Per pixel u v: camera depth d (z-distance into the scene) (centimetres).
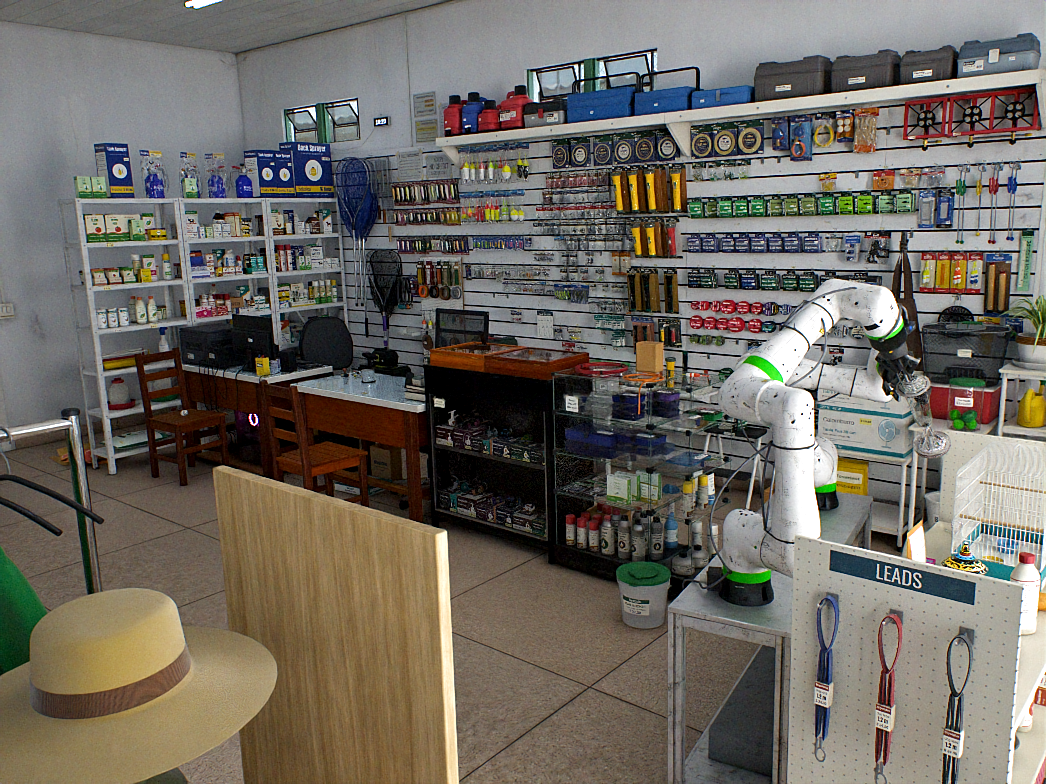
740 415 234.9
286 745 143.6
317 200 761.6
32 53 713.2
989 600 179.3
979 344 463.3
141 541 512.3
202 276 689.1
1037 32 427.0
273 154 727.9
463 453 529.4
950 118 444.7
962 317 465.1
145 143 789.8
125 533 526.4
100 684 98.7
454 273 699.4
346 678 129.0
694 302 566.4
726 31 526.5
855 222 494.9
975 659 183.2
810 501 226.4
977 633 182.0
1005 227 447.7
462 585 437.6
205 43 796.3
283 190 738.7
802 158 502.6
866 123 474.2
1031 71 404.0
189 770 297.4
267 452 618.4
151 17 692.5
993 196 448.8
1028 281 442.6
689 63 545.3
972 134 441.0
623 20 569.9
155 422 625.7
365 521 119.4
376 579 120.1
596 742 305.5
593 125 560.7
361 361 801.9
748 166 529.8
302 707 138.4
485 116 620.3
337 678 130.5
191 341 664.9
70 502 155.9
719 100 505.4
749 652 364.1
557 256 635.2
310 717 137.3
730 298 552.4
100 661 98.5
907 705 194.3
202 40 783.0
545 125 590.0
